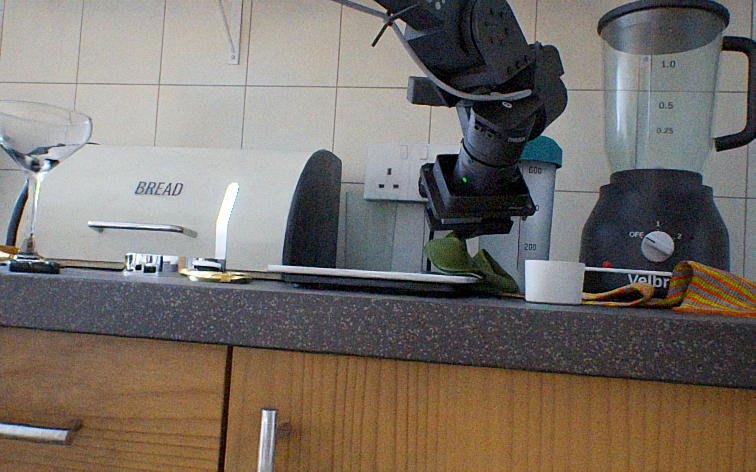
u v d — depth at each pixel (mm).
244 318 478
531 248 769
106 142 1170
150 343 532
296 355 511
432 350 454
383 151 1049
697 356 425
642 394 467
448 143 1066
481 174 654
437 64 622
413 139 1076
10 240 846
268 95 1123
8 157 1202
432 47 596
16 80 1208
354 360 503
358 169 1089
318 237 910
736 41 793
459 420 487
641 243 743
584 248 808
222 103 1137
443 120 1070
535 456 476
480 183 662
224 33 1144
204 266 669
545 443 476
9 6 1220
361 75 1098
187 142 1144
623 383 469
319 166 895
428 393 492
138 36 1172
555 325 441
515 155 641
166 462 524
